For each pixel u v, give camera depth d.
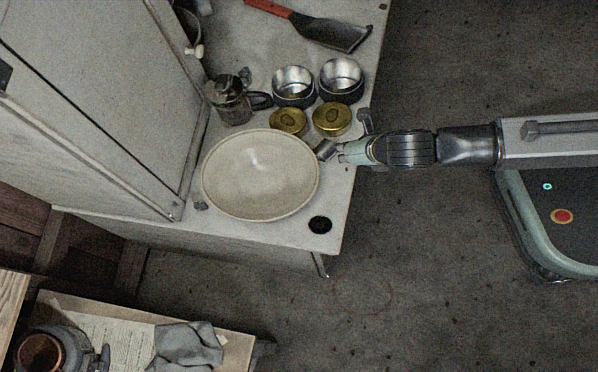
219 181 1.297
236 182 1.309
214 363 1.220
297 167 1.256
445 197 1.942
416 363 1.824
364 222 2.000
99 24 0.822
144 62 0.991
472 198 1.915
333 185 1.248
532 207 1.624
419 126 2.039
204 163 1.272
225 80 1.209
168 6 1.025
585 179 1.603
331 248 1.210
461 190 1.933
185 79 1.200
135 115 0.997
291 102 1.265
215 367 1.243
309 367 1.918
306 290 1.994
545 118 0.793
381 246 1.960
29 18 0.668
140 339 1.326
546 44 1.986
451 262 1.878
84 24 0.784
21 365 1.260
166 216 1.277
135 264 2.180
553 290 1.766
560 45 1.971
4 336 0.982
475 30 2.077
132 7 0.910
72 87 0.785
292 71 1.281
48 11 0.701
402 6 2.191
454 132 0.834
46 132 0.763
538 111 1.931
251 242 1.378
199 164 1.362
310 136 1.297
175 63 1.129
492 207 1.888
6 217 1.471
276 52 1.386
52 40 0.720
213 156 1.283
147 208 1.197
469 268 1.856
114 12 0.858
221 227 1.299
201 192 1.339
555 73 1.950
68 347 1.259
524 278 1.800
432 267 1.891
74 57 0.776
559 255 1.569
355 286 1.948
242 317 2.035
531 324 1.758
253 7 1.442
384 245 1.958
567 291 1.754
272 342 1.839
